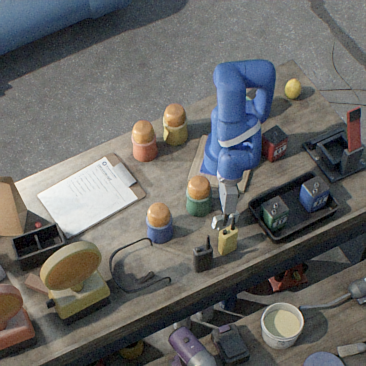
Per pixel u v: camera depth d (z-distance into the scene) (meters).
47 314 2.484
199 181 2.468
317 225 2.511
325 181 2.582
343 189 2.560
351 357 2.363
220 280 2.414
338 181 2.576
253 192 2.596
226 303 2.978
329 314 2.433
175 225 2.575
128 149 2.737
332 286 2.475
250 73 2.198
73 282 2.283
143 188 2.656
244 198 2.590
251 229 2.534
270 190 2.533
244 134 2.219
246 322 2.455
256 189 2.600
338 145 2.625
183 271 2.495
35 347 2.437
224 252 2.479
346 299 2.449
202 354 2.159
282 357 2.389
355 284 2.406
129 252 2.550
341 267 3.061
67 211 2.646
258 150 2.266
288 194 2.572
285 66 2.819
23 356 2.429
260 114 2.365
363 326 2.402
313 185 2.460
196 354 2.161
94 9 3.956
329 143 2.598
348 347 2.343
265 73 2.197
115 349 2.544
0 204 2.503
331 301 2.452
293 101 2.745
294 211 2.540
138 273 2.511
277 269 2.576
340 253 3.089
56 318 2.474
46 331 2.458
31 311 2.496
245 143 2.298
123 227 2.596
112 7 3.996
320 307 2.411
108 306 2.471
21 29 3.881
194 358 2.159
